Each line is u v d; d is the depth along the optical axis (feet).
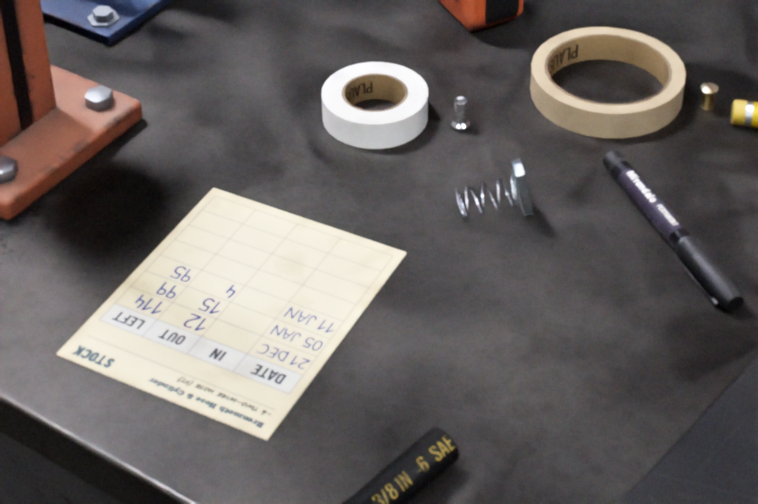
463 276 2.799
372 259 2.837
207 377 2.600
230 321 2.711
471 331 2.682
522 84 3.295
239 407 2.542
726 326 2.678
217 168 3.078
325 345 2.656
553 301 2.740
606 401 2.540
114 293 2.777
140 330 2.697
